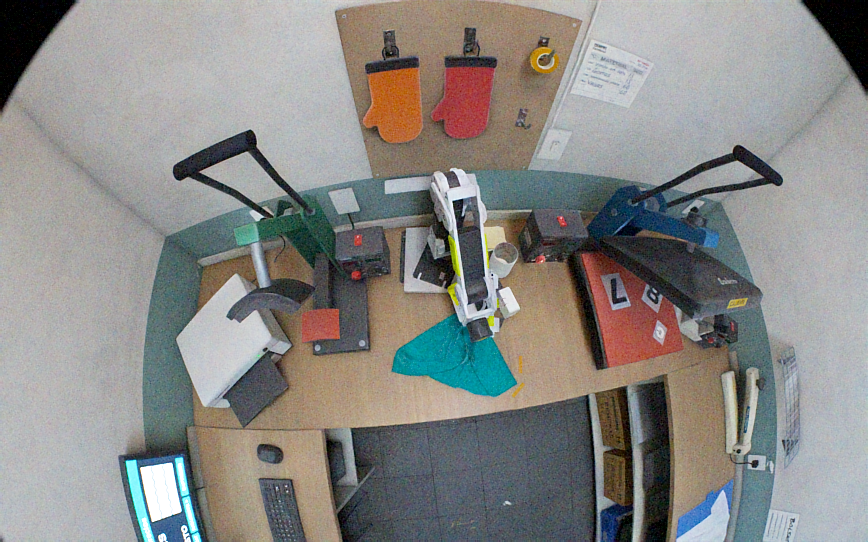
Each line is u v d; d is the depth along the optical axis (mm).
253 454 771
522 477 1554
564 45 332
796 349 480
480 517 1486
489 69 384
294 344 871
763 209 563
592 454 1585
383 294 918
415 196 846
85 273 336
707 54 218
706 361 879
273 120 458
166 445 609
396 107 462
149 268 621
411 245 942
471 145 635
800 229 390
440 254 798
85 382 323
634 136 572
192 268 868
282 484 737
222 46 229
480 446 1603
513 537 1447
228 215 723
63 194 192
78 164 211
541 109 514
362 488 1520
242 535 683
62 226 219
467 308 704
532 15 275
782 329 560
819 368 347
